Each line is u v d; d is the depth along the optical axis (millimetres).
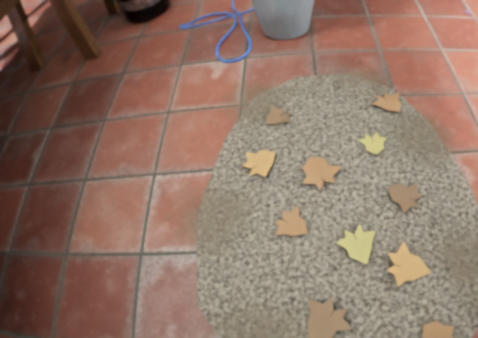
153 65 1026
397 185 780
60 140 855
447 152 843
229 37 1100
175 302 631
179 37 1109
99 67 1034
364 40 1091
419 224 735
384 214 748
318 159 814
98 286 635
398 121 896
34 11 1344
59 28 1210
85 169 801
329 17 1166
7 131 879
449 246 707
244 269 675
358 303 642
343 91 954
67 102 943
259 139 857
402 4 1232
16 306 585
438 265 684
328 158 828
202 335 598
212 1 1243
